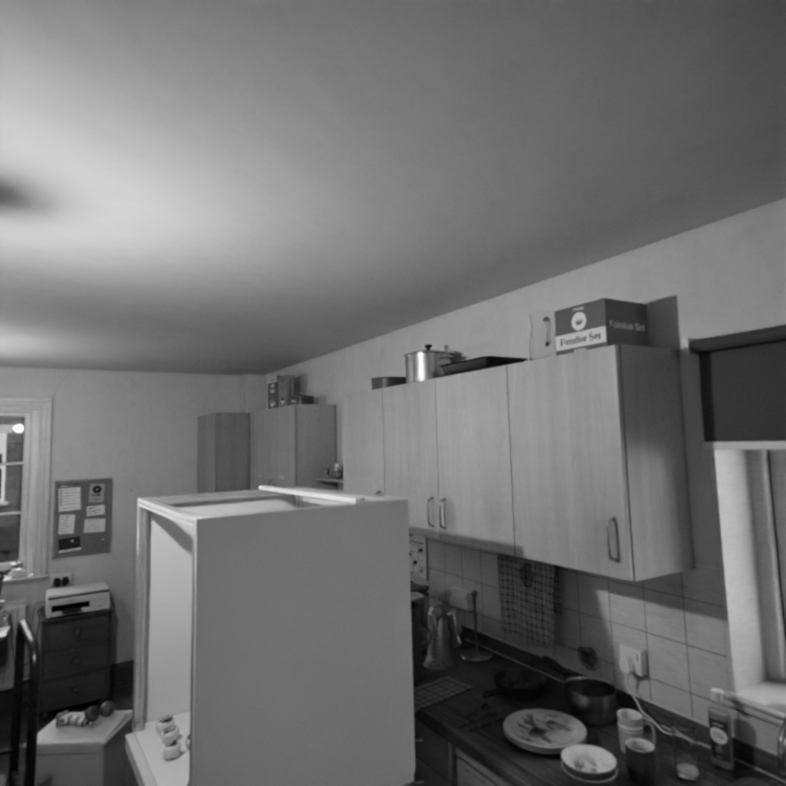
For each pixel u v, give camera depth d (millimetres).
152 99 1166
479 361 2499
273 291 2609
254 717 1658
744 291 1835
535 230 1939
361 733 1828
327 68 1081
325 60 1059
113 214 1722
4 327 3226
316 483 4152
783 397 1716
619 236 2024
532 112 1244
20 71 1079
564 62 1085
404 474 2874
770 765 1742
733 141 1400
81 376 4926
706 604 1914
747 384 1801
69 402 4865
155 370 5114
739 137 1382
